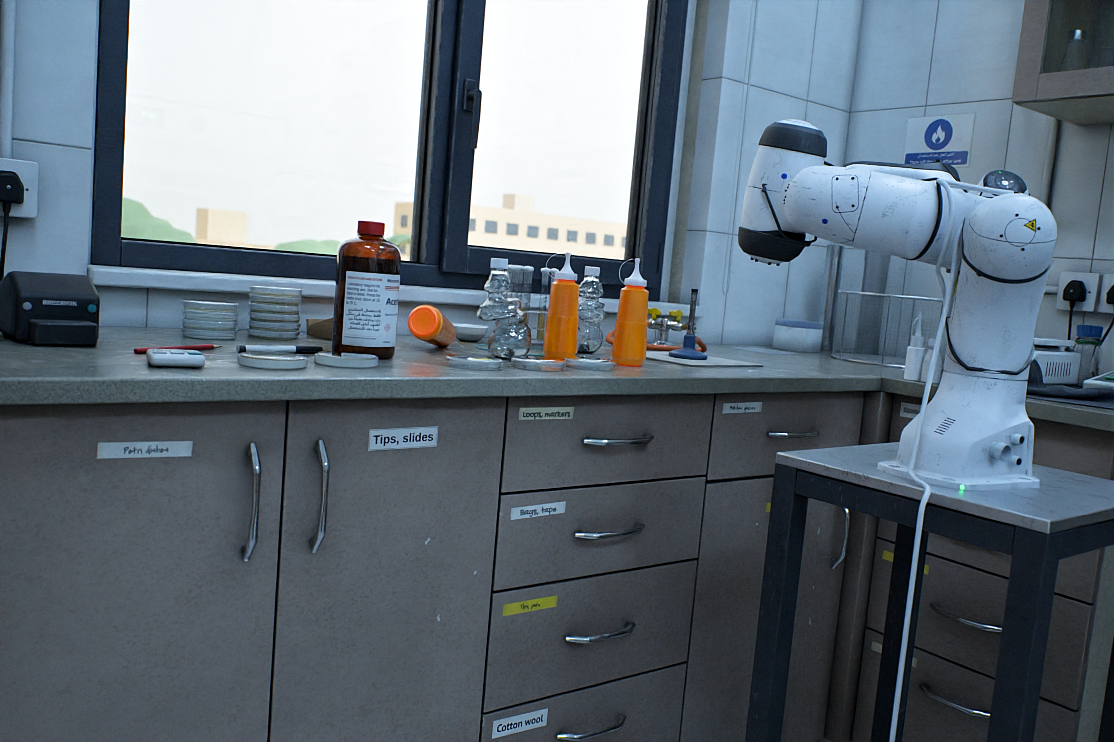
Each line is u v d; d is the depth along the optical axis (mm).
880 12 2784
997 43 2508
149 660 1203
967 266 1299
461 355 1710
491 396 1429
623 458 1648
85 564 1142
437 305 2097
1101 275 2288
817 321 2903
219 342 1577
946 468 1268
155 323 1745
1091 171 2322
